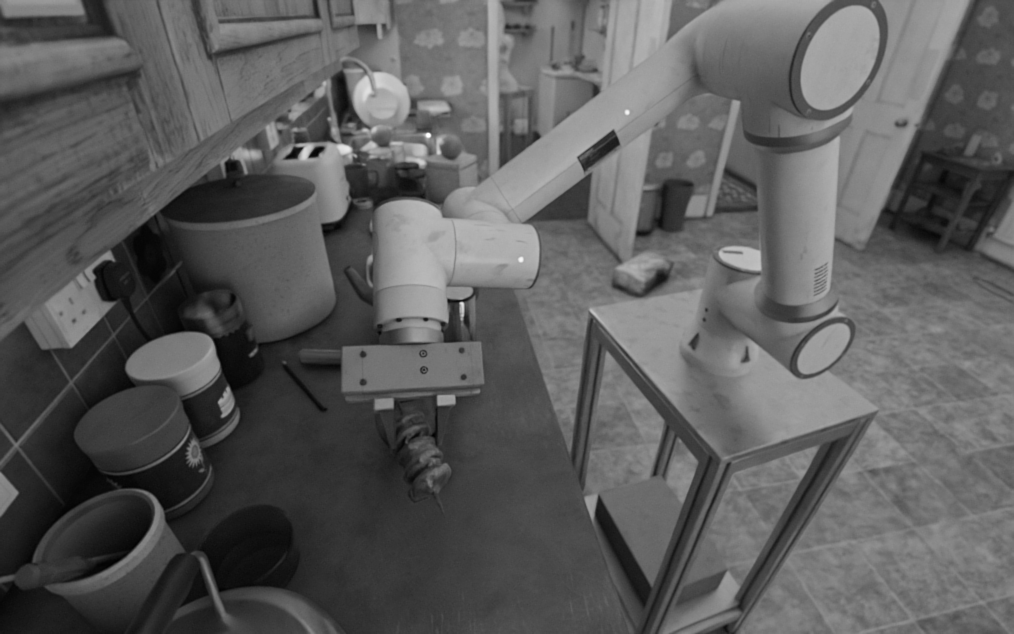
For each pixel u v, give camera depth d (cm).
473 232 52.8
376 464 64.1
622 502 135.7
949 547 149.1
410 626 47.0
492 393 76.4
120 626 43.4
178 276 89.4
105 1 21.2
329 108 198.0
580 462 133.0
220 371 65.3
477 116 323.5
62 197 18.8
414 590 50.1
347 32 97.7
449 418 71.6
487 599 49.4
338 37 86.6
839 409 81.7
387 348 47.2
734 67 51.7
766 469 176.5
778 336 71.6
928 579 140.4
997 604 133.4
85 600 40.4
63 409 58.8
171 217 73.9
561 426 194.5
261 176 87.4
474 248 52.3
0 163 15.9
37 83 16.9
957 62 347.4
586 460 133.4
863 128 326.7
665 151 357.8
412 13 284.6
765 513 160.7
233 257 76.6
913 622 130.0
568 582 51.0
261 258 78.4
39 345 55.8
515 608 48.7
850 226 347.2
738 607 121.5
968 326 260.3
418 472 44.2
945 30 267.4
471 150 335.3
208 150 42.8
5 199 16.1
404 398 48.7
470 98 316.5
